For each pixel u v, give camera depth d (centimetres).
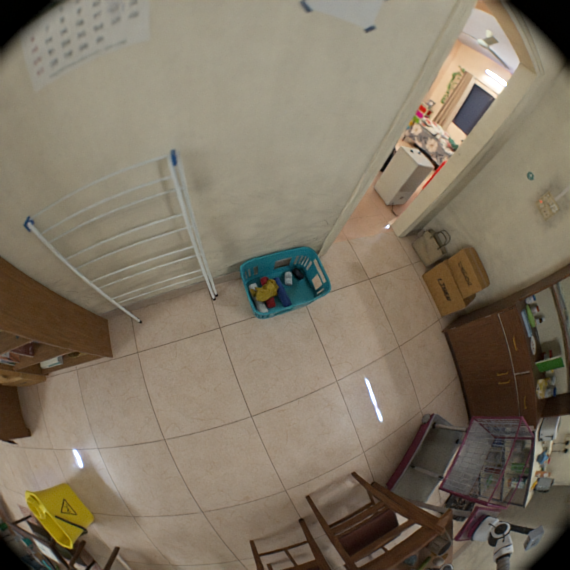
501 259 114.6
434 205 143.4
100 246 66.6
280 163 69.5
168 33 16.1
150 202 62.2
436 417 117.6
